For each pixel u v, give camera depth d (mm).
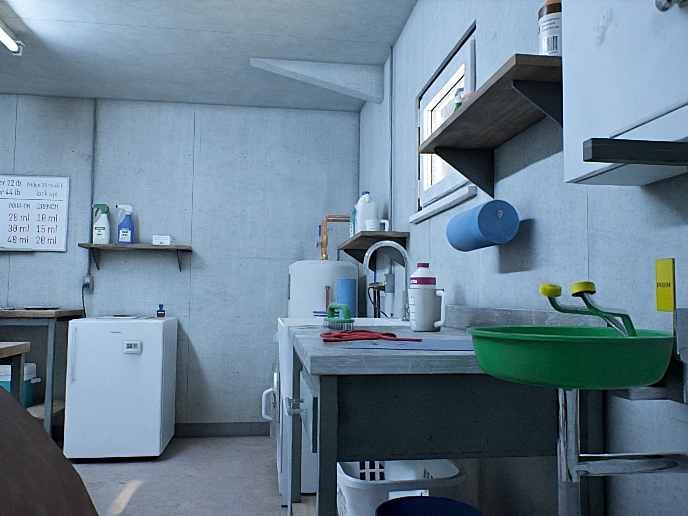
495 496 1723
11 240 4006
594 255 1228
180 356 4124
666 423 1000
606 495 1169
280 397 2947
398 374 1157
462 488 2006
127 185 4149
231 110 4282
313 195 4324
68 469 493
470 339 1526
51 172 4085
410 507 1430
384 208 3421
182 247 3959
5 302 3991
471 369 1120
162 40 3190
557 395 878
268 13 2872
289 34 3101
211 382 4142
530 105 1358
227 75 3691
